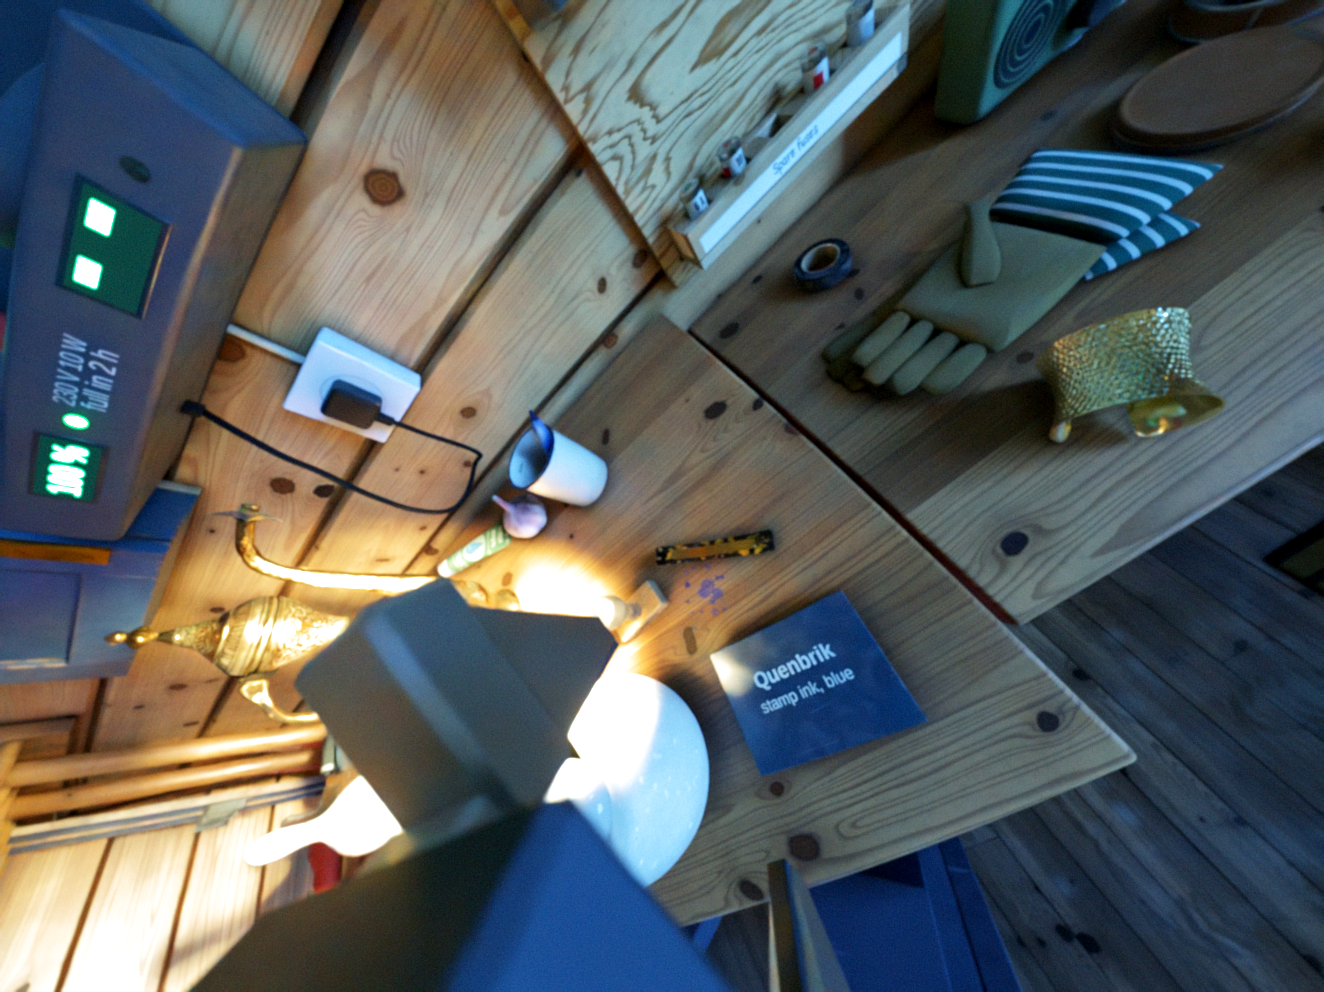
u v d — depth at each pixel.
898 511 0.245
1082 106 0.245
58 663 0.274
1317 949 0.393
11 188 0.105
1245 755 0.481
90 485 0.176
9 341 0.127
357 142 0.202
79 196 0.112
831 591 0.204
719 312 0.414
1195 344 0.177
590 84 0.224
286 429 0.305
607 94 0.232
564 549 0.355
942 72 0.278
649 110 0.249
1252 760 0.476
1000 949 0.309
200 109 0.114
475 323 0.320
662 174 0.287
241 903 0.686
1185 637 0.556
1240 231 0.177
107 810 0.627
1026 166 0.234
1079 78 0.252
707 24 0.225
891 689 0.161
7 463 0.152
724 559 0.250
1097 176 0.205
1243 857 0.453
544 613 0.055
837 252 0.326
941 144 0.309
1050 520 0.195
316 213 0.216
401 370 0.309
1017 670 0.147
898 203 0.317
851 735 0.164
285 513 0.365
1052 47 0.253
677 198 0.307
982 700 0.151
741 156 0.272
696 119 0.266
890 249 0.308
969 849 0.630
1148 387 0.150
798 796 0.180
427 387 0.343
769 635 0.202
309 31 0.164
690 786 0.165
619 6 0.201
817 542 0.217
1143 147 0.211
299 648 0.220
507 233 0.281
